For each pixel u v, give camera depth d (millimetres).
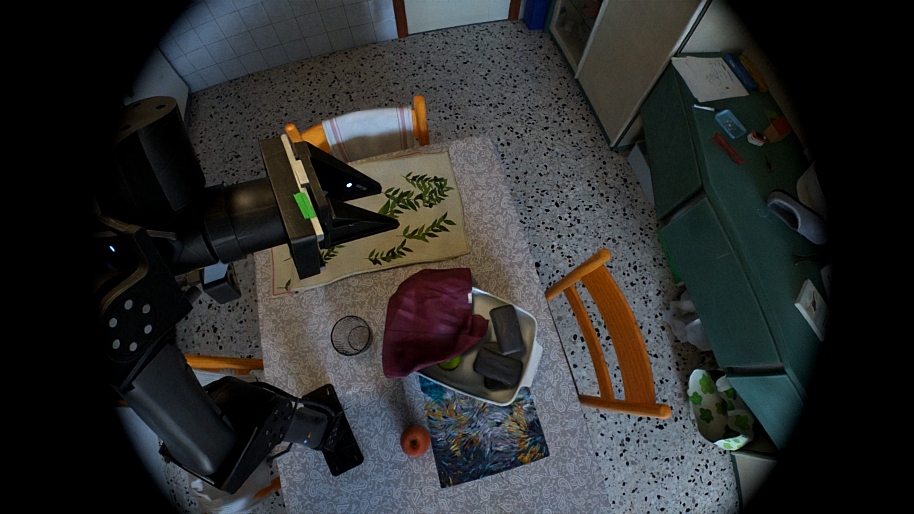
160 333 187
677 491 1309
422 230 830
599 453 1367
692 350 1503
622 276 1613
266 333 754
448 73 1999
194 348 1476
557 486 665
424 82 1974
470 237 836
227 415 336
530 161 1807
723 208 965
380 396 719
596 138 1863
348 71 2003
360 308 777
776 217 961
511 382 676
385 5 1858
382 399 717
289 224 228
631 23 1367
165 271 183
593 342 888
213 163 1793
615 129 1733
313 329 761
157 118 158
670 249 1257
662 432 1391
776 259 915
